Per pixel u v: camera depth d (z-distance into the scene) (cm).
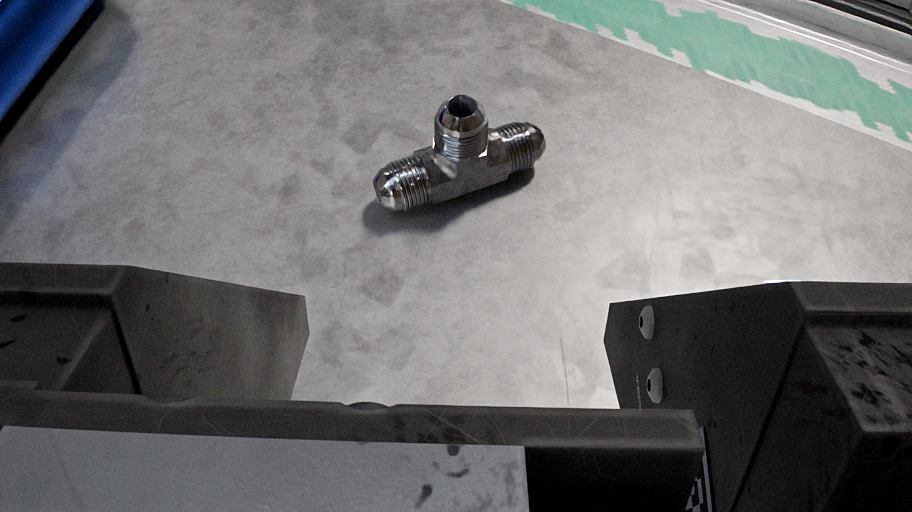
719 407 9.2
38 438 5.3
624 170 28.4
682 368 10.8
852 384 6.3
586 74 31.2
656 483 5.5
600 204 27.6
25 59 29.0
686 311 10.7
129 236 27.0
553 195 27.8
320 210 27.5
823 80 43.4
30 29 29.0
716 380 9.3
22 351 6.6
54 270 7.3
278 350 13.9
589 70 31.3
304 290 25.7
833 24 45.6
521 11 33.4
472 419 5.5
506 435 5.4
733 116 29.9
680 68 31.4
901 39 44.0
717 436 9.2
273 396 13.6
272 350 13.5
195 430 5.4
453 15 33.3
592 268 26.1
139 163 28.8
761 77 43.5
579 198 27.7
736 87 30.8
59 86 31.2
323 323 25.0
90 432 5.3
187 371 9.1
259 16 33.4
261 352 12.7
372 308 25.3
